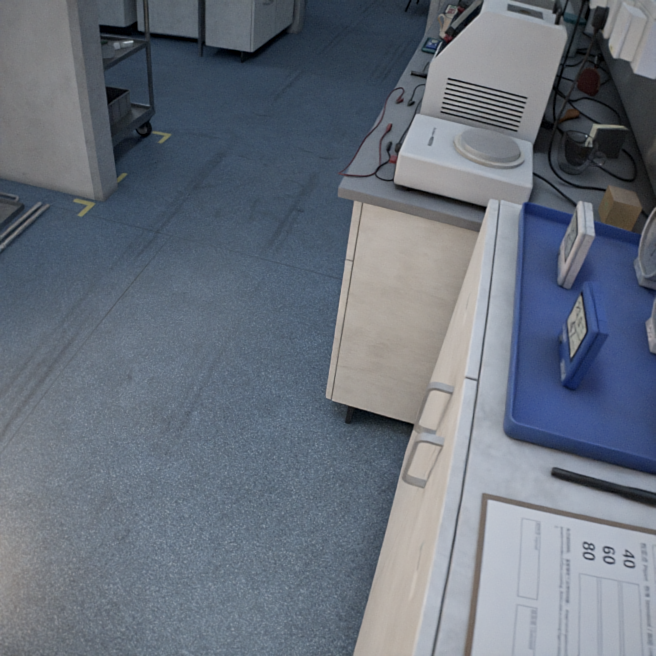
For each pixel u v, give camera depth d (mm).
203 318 2001
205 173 2682
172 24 3892
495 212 1012
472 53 1294
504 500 597
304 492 1567
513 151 1176
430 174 1166
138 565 1360
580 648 484
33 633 1195
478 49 1284
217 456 1618
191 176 2652
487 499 596
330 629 1303
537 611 509
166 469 1568
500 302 833
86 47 1980
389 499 1577
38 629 1204
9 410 1633
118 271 2130
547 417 684
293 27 4307
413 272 1306
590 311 674
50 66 2044
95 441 1601
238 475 1582
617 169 1436
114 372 1789
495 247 941
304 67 3799
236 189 2605
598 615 508
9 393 1677
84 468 1534
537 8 1320
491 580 530
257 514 1504
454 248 1233
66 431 1611
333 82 3646
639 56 878
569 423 680
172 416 1697
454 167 1141
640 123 1603
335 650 1267
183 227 2363
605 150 1451
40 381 1726
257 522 1487
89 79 2066
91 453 1571
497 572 536
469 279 1052
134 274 2127
